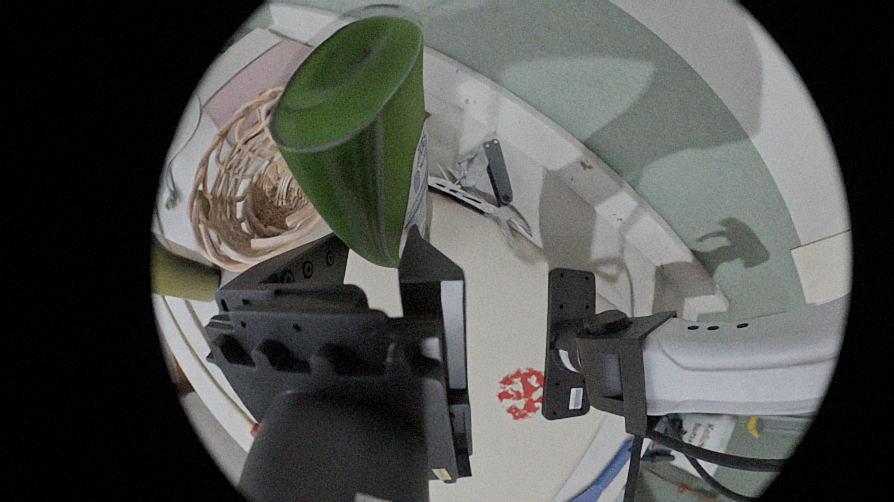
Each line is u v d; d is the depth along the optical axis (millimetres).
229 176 179
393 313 255
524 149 345
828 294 157
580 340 189
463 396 87
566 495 252
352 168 60
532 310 301
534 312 301
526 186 340
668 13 116
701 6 89
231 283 52
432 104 330
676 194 278
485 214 301
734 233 252
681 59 146
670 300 377
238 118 158
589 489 256
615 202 327
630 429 134
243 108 160
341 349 51
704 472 122
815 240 149
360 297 60
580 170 319
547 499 244
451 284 71
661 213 320
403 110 68
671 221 319
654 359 131
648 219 312
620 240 368
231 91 205
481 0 190
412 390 54
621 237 370
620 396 159
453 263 82
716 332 113
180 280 115
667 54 151
